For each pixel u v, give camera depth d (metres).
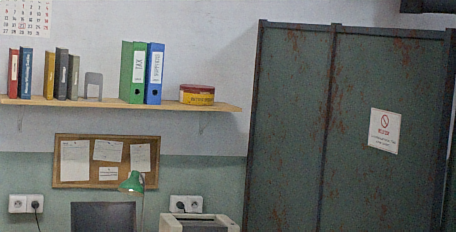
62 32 4.008
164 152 4.214
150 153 4.184
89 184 4.123
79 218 3.930
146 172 4.192
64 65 3.818
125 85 3.962
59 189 4.105
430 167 2.805
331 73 3.492
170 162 4.229
